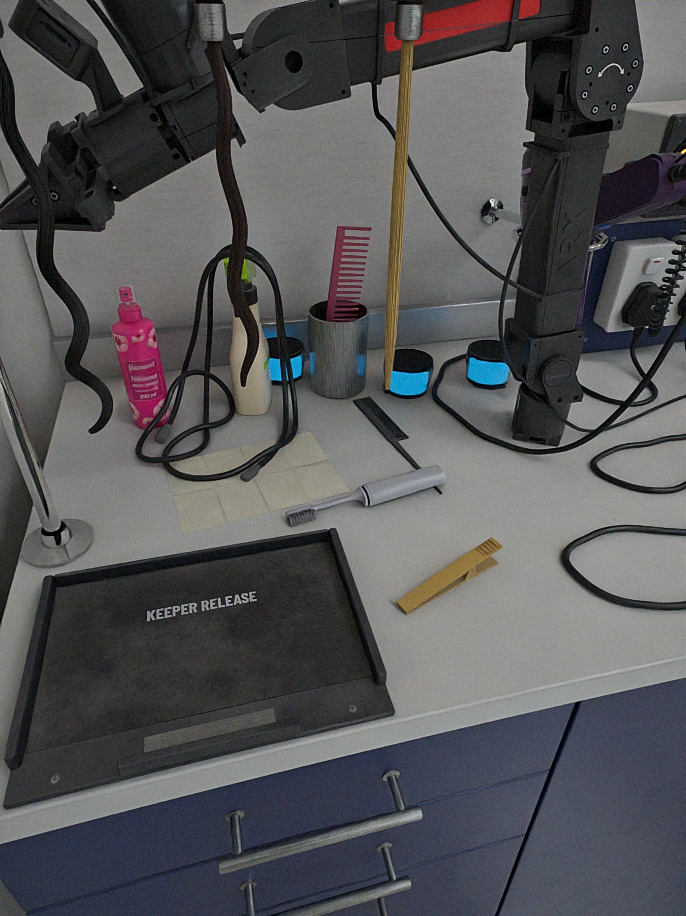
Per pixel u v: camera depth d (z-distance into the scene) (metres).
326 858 0.559
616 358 0.899
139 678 0.455
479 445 0.715
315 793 0.486
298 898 0.598
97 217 0.417
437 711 0.440
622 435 0.732
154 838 0.464
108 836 0.447
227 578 0.535
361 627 0.477
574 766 0.573
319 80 0.447
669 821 0.719
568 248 0.577
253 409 0.763
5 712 0.440
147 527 0.599
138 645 0.478
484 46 0.464
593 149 0.527
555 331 0.628
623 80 0.486
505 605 0.518
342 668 0.461
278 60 0.429
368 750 0.467
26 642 0.489
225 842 0.495
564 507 0.623
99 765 0.404
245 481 0.652
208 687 0.448
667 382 0.839
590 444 0.716
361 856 0.575
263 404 0.763
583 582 0.533
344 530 0.595
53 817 0.396
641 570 0.552
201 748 0.402
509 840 0.641
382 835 0.560
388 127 0.493
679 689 0.531
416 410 0.780
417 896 0.668
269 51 0.424
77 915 0.503
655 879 0.838
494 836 0.624
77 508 0.623
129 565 0.532
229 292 0.479
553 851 0.688
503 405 0.790
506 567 0.554
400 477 0.629
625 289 0.818
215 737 0.407
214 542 0.581
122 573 0.535
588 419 0.762
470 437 0.729
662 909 0.933
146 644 0.479
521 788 0.573
